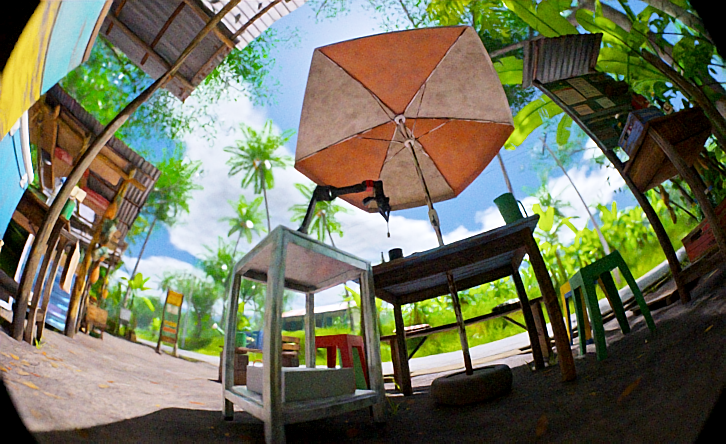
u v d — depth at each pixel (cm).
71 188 51.9
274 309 57.7
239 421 60.3
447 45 126.0
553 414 33.4
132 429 22.1
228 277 2208.7
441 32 114.0
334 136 198.0
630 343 44.4
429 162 239.6
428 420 63.4
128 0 51.2
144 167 194.1
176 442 27.6
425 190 153.6
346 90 160.1
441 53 133.7
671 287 50.2
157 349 342.7
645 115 45.4
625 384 23.2
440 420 60.6
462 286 136.5
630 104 72.9
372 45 123.0
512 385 78.7
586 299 69.0
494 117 177.8
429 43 123.6
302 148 193.6
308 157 207.1
